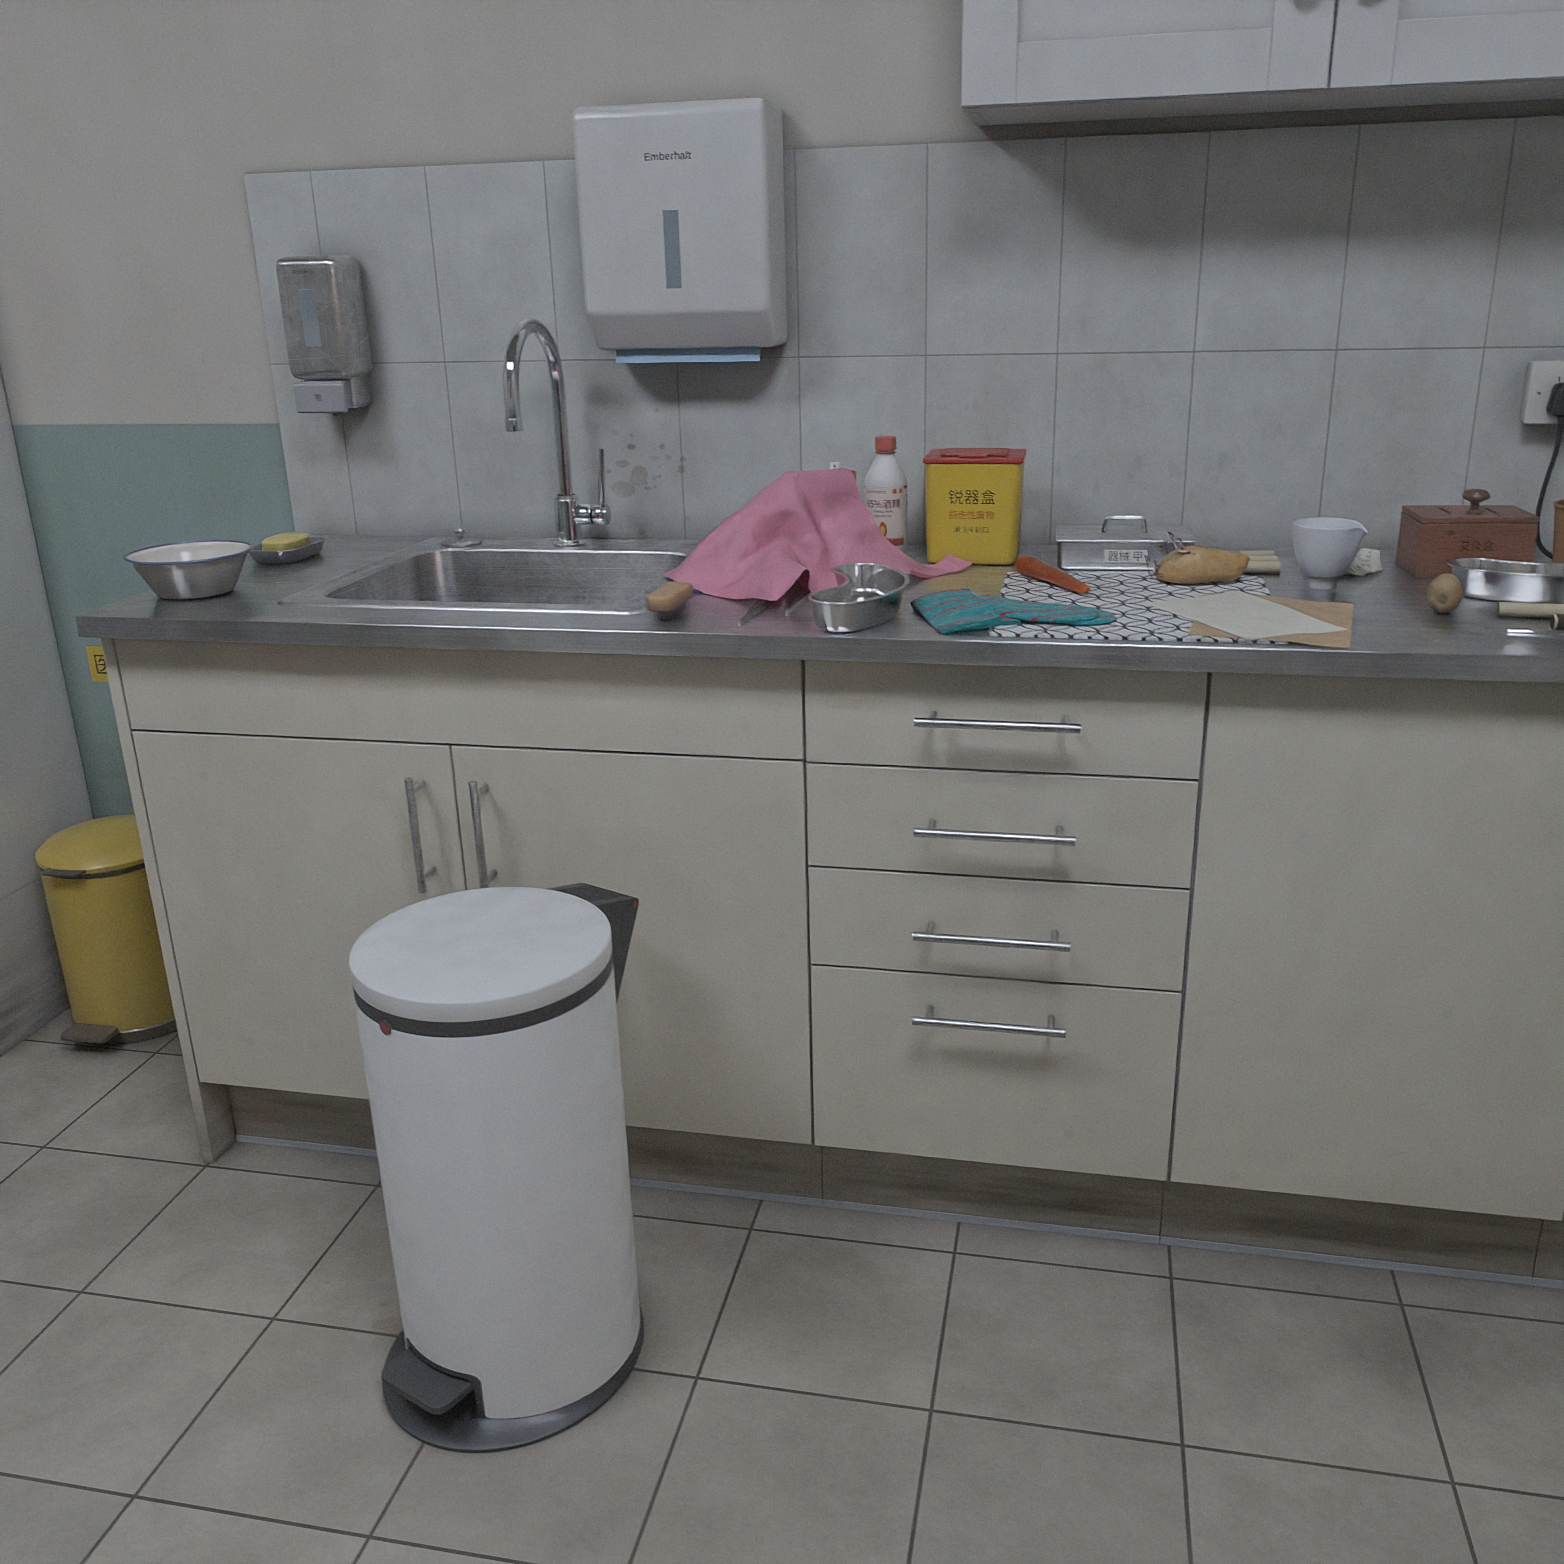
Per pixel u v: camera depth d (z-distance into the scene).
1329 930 1.736
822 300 2.168
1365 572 1.935
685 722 1.821
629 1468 1.659
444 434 2.369
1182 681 1.669
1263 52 1.716
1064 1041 1.864
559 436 2.241
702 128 1.994
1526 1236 1.893
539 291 2.253
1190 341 2.079
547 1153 1.611
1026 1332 1.854
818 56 2.060
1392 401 2.050
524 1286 1.653
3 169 2.381
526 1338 1.678
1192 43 1.728
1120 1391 1.753
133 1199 2.172
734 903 1.897
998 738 1.741
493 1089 1.559
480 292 2.274
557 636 1.774
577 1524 1.586
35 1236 2.093
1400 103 1.892
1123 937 1.796
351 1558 1.552
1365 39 1.689
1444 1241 1.920
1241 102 1.828
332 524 2.468
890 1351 1.827
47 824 2.675
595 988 1.616
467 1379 1.698
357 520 2.456
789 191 2.124
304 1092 2.166
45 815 2.669
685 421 2.276
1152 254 2.049
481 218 2.233
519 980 1.549
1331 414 2.073
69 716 2.720
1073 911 1.798
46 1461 1.691
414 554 2.272
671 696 1.813
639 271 2.080
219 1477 1.662
